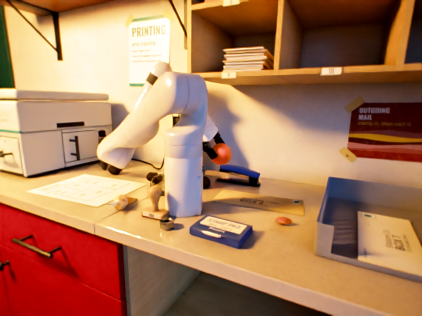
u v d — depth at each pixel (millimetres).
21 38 1489
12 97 847
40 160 929
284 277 409
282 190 822
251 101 953
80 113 1049
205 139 912
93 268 640
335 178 740
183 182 599
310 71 569
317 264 444
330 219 610
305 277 410
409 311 345
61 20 1316
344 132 835
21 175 910
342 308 365
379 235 532
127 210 652
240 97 969
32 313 840
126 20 1135
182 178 597
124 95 1222
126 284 625
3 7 1499
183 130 585
